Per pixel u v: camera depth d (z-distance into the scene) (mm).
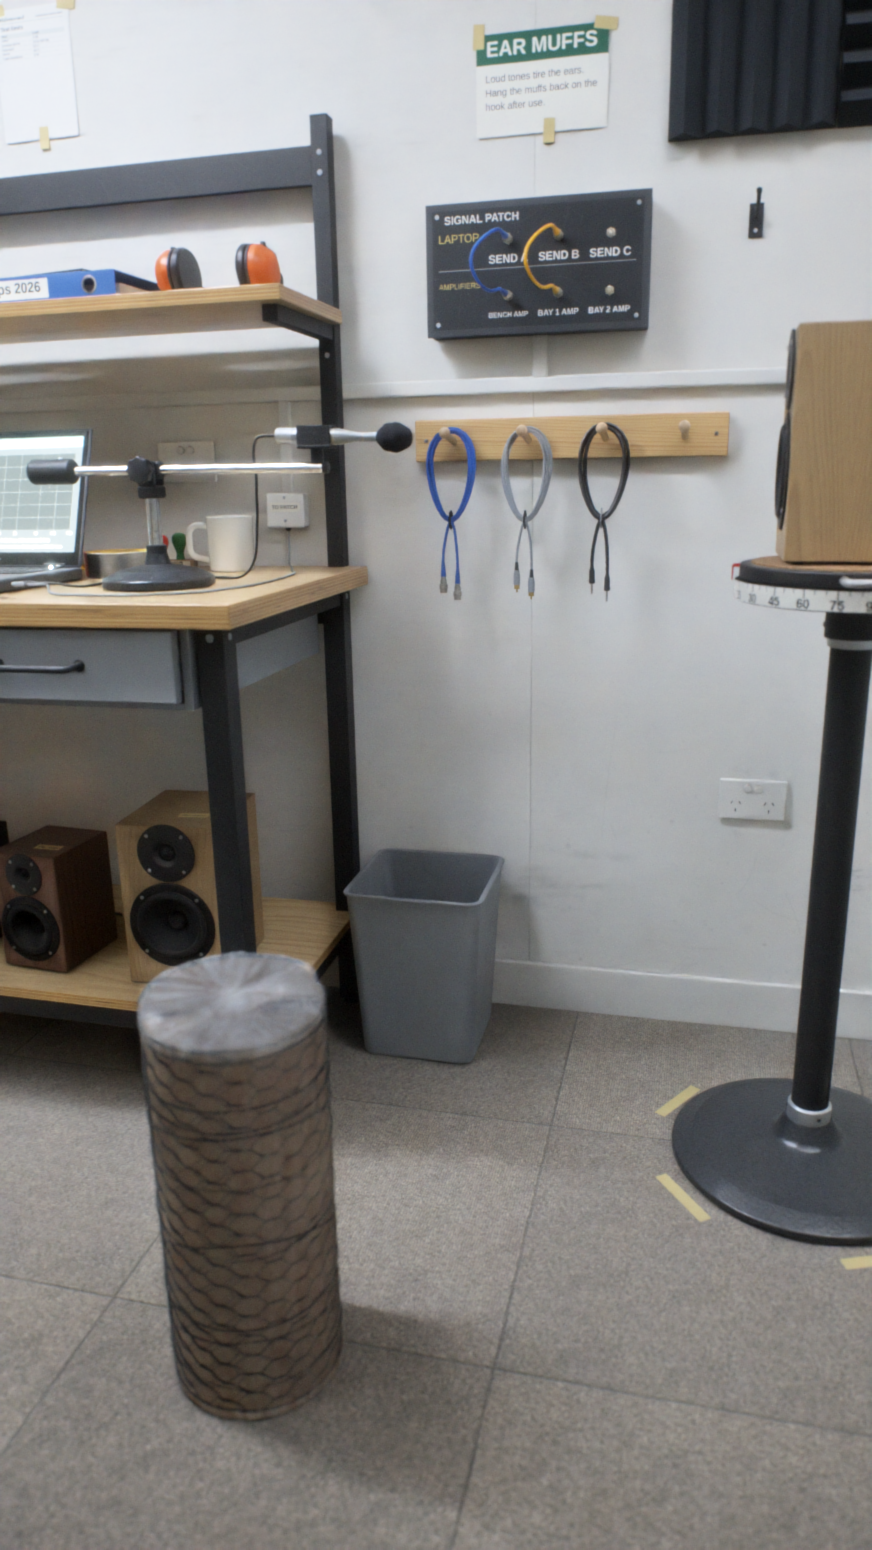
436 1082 1838
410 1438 1152
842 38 1555
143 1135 1702
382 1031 1908
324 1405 1196
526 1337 1287
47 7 1818
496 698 1955
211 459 1956
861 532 1286
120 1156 1649
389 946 1847
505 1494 1086
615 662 1884
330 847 2120
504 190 1723
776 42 1560
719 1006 1996
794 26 1532
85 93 1843
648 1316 1315
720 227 1661
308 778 2091
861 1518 1051
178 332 1849
